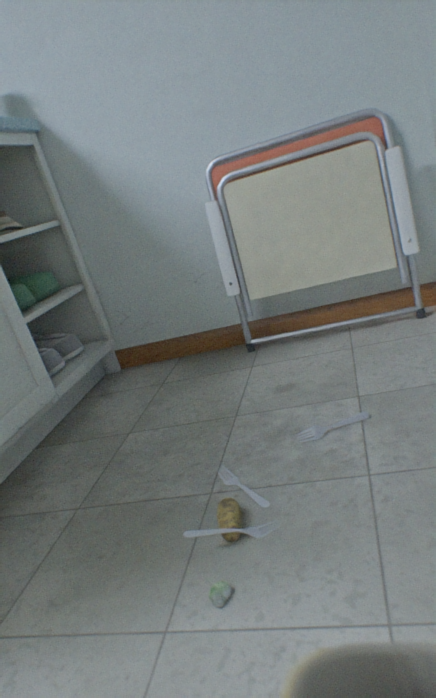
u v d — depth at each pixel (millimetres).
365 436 1000
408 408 1051
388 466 892
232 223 1532
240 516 844
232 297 1697
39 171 1610
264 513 869
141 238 1681
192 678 617
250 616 678
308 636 625
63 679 669
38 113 1589
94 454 1273
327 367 1361
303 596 684
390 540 732
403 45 1332
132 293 1765
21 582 883
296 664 595
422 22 1257
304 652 607
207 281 1693
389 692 210
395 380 1182
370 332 1508
